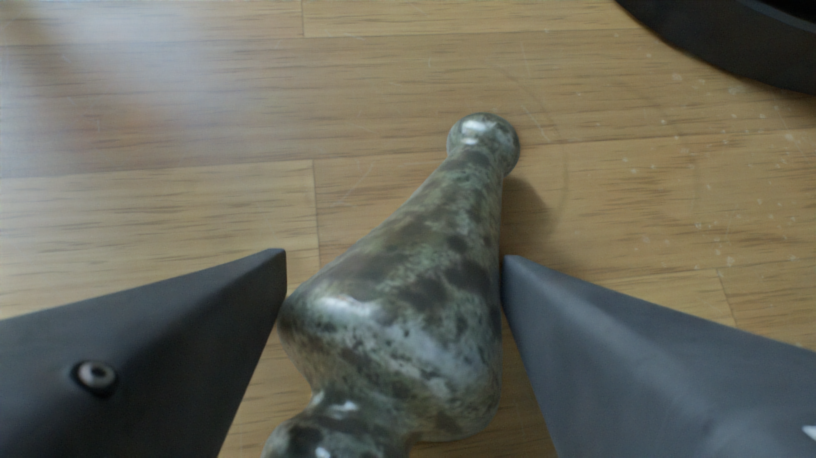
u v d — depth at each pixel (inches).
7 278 4.39
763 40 5.57
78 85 5.16
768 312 5.01
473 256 3.54
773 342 1.99
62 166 4.82
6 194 4.67
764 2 5.80
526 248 5.00
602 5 6.35
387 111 5.43
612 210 5.26
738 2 5.37
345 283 3.09
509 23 6.08
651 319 2.26
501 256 4.94
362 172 5.13
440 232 3.57
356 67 5.61
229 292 2.60
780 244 5.32
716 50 5.91
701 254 5.18
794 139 5.86
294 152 5.13
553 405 2.66
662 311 2.41
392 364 2.90
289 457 2.80
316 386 3.26
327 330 3.01
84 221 4.65
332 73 5.54
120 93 5.18
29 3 5.48
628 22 6.29
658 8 5.94
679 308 4.93
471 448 4.26
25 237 4.54
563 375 2.52
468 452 4.25
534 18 6.15
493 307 3.45
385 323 2.88
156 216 4.73
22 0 5.48
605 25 6.23
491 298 3.47
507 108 5.61
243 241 4.73
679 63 6.12
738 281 5.11
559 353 2.59
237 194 4.90
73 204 4.70
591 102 5.76
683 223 5.29
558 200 5.24
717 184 5.52
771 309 5.03
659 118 5.78
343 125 5.31
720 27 5.67
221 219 4.79
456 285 3.24
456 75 5.71
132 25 5.51
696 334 2.06
